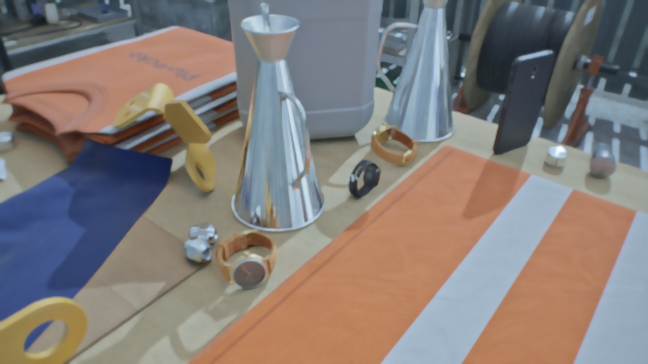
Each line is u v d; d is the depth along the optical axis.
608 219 0.558
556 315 0.441
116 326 0.425
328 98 0.654
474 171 0.637
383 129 0.672
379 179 0.596
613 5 2.437
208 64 0.785
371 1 0.596
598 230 0.542
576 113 2.198
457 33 2.780
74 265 0.483
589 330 0.428
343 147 0.692
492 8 2.145
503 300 0.455
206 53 0.838
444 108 0.699
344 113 0.670
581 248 0.516
